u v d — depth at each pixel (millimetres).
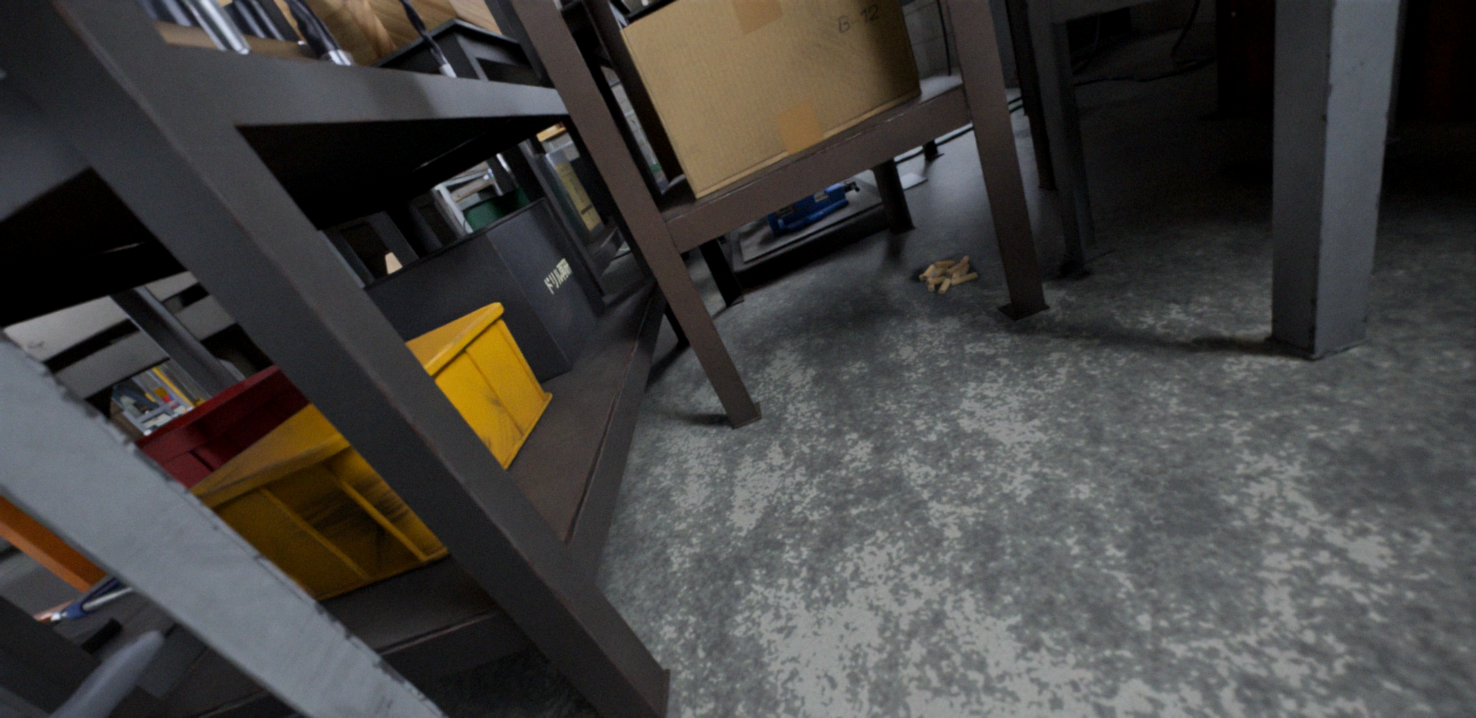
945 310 822
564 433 605
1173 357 547
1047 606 392
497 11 1364
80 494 215
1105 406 529
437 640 396
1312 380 458
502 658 582
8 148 244
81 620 757
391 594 464
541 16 555
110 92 231
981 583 428
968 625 404
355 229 1308
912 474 560
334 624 287
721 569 559
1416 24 686
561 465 539
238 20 701
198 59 275
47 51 224
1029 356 644
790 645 452
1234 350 521
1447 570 315
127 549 222
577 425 609
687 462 762
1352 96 381
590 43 1619
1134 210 841
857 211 1274
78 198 395
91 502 217
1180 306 607
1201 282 628
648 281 1082
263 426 896
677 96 646
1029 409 569
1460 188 581
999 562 437
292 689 257
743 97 651
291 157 553
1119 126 1196
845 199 1360
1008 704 350
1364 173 405
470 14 1043
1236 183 783
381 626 429
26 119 239
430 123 705
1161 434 475
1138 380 540
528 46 938
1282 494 390
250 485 419
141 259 593
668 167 1154
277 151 512
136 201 251
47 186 251
